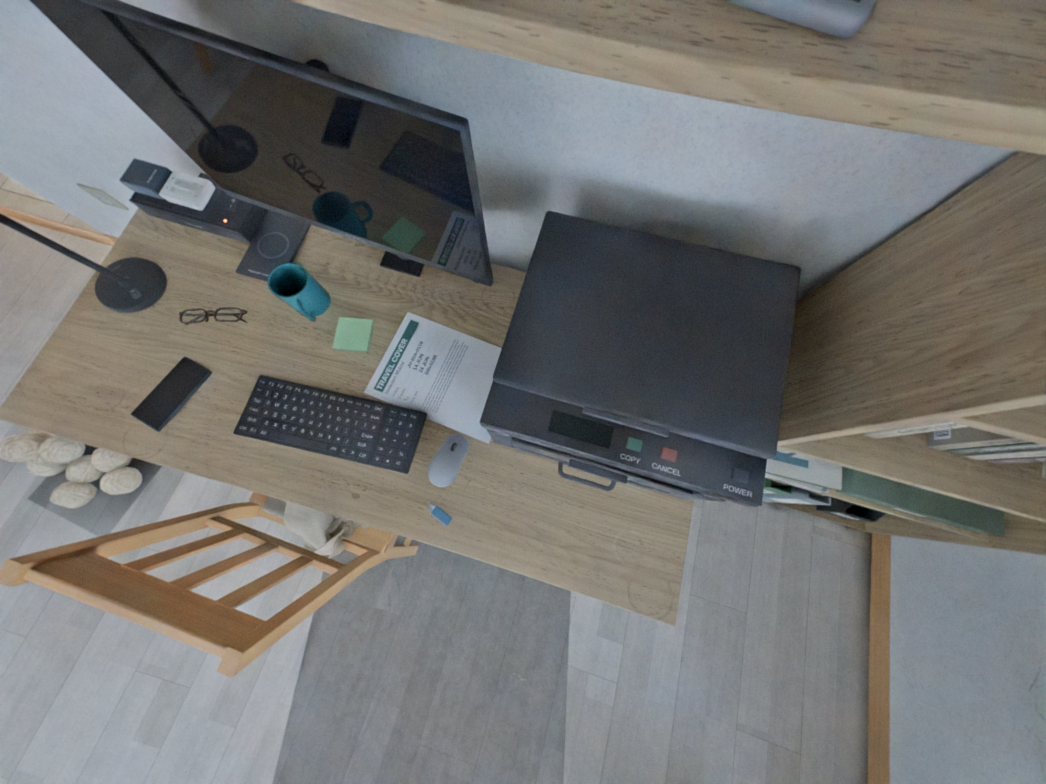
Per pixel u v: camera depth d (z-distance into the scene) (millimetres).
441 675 1348
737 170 585
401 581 1424
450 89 596
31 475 1540
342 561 1444
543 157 657
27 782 1295
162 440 826
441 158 463
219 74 479
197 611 638
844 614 1391
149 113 614
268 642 637
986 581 1114
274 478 803
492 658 1359
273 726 1319
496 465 805
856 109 260
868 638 1372
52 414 842
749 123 521
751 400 537
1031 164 439
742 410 533
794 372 721
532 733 1304
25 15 731
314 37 590
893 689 1271
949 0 263
